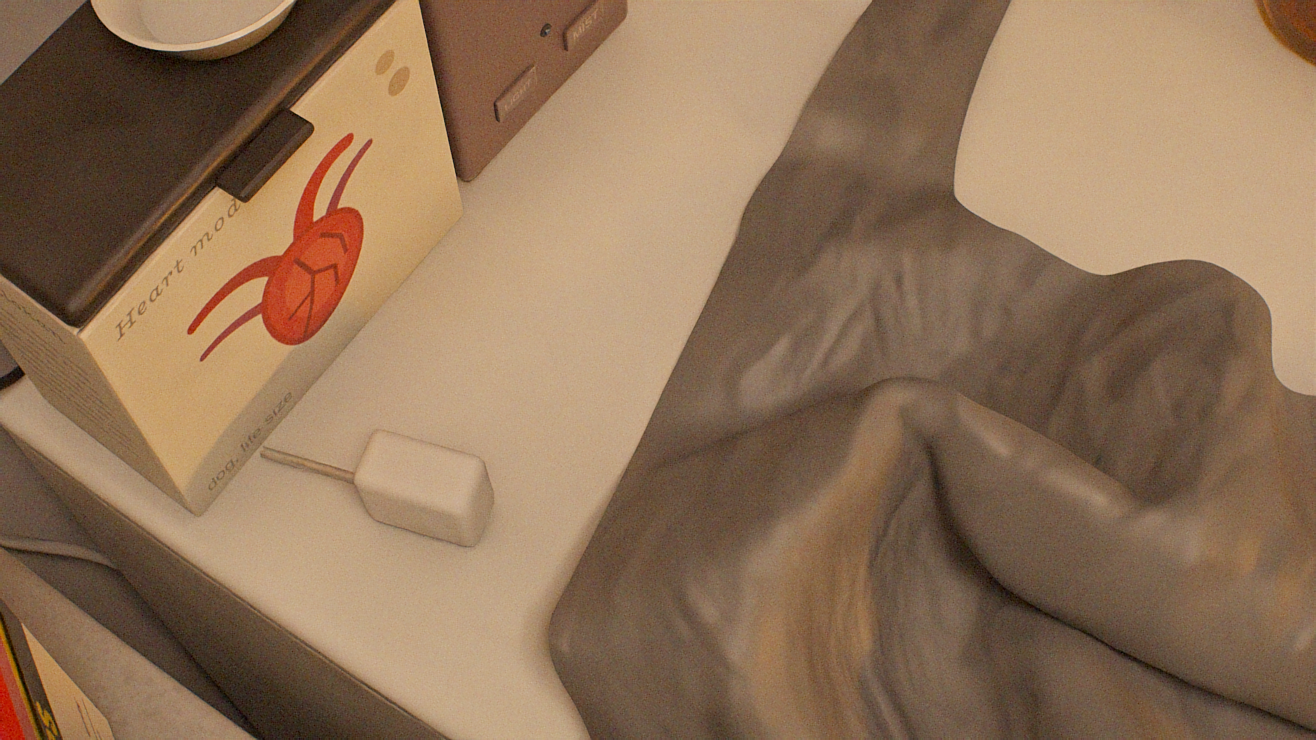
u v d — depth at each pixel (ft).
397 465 1.789
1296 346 1.959
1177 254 2.021
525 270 2.028
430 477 1.781
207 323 1.687
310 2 1.635
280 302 1.794
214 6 1.621
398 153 1.844
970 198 2.063
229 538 1.874
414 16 1.717
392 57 1.724
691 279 2.017
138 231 1.516
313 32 1.617
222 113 1.574
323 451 1.922
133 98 1.587
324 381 1.964
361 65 1.681
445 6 1.786
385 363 1.974
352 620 1.827
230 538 1.874
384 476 1.783
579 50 2.116
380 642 1.814
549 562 1.855
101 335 1.533
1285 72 2.152
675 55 2.174
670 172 2.089
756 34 2.188
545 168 2.096
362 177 1.805
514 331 1.990
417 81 1.795
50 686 1.266
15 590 1.637
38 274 1.496
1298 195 2.060
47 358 1.712
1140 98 2.132
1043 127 2.112
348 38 1.633
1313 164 2.082
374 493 1.790
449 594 1.839
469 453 1.918
